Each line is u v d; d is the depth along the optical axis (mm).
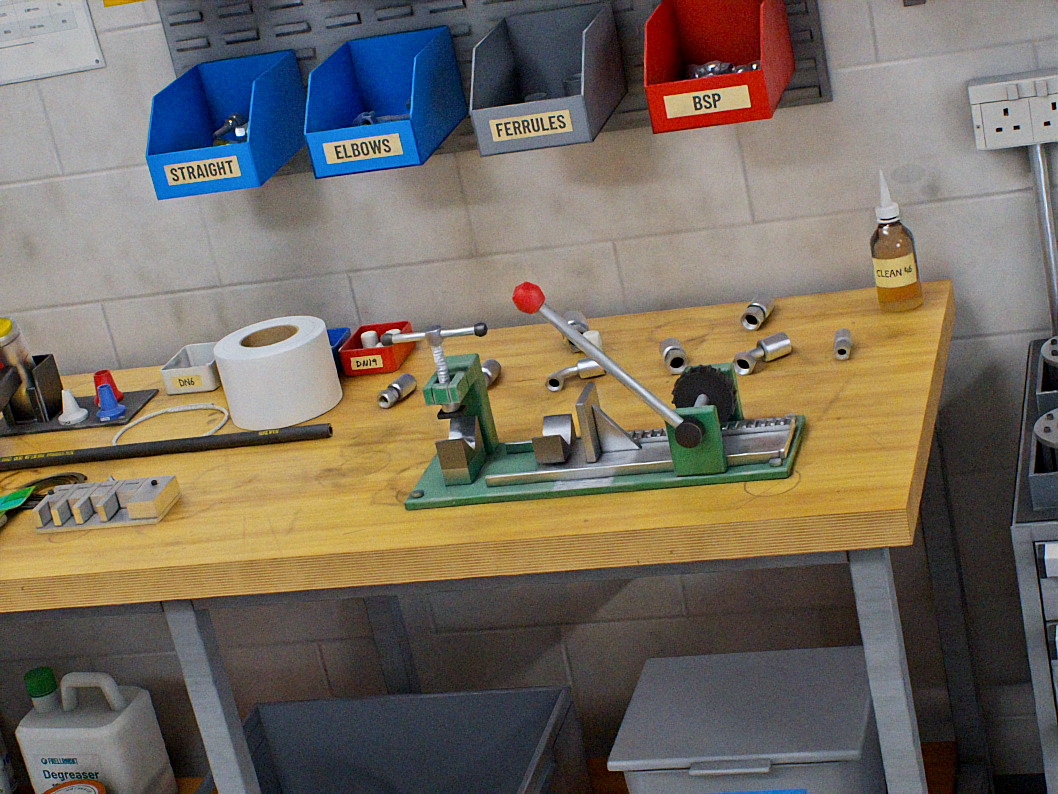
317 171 2908
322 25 3077
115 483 2832
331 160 2897
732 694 2854
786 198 3030
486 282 3188
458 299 3210
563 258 3144
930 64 2909
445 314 3224
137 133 3226
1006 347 3040
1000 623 3211
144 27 3156
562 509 2548
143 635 3585
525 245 3150
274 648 3534
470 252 3175
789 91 2951
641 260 3117
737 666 2919
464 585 2601
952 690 3160
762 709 2804
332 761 3358
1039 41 2863
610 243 3118
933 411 2667
